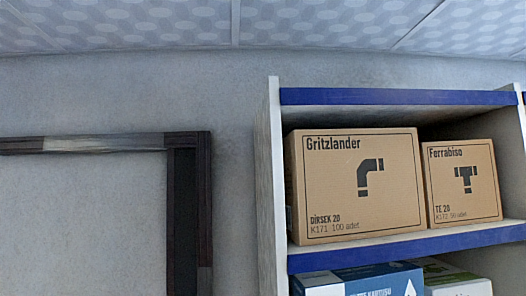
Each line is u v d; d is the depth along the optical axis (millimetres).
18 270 706
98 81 813
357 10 695
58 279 716
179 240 737
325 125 671
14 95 778
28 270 710
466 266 663
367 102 481
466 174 541
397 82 925
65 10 615
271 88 469
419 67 945
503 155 561
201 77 851
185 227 744
